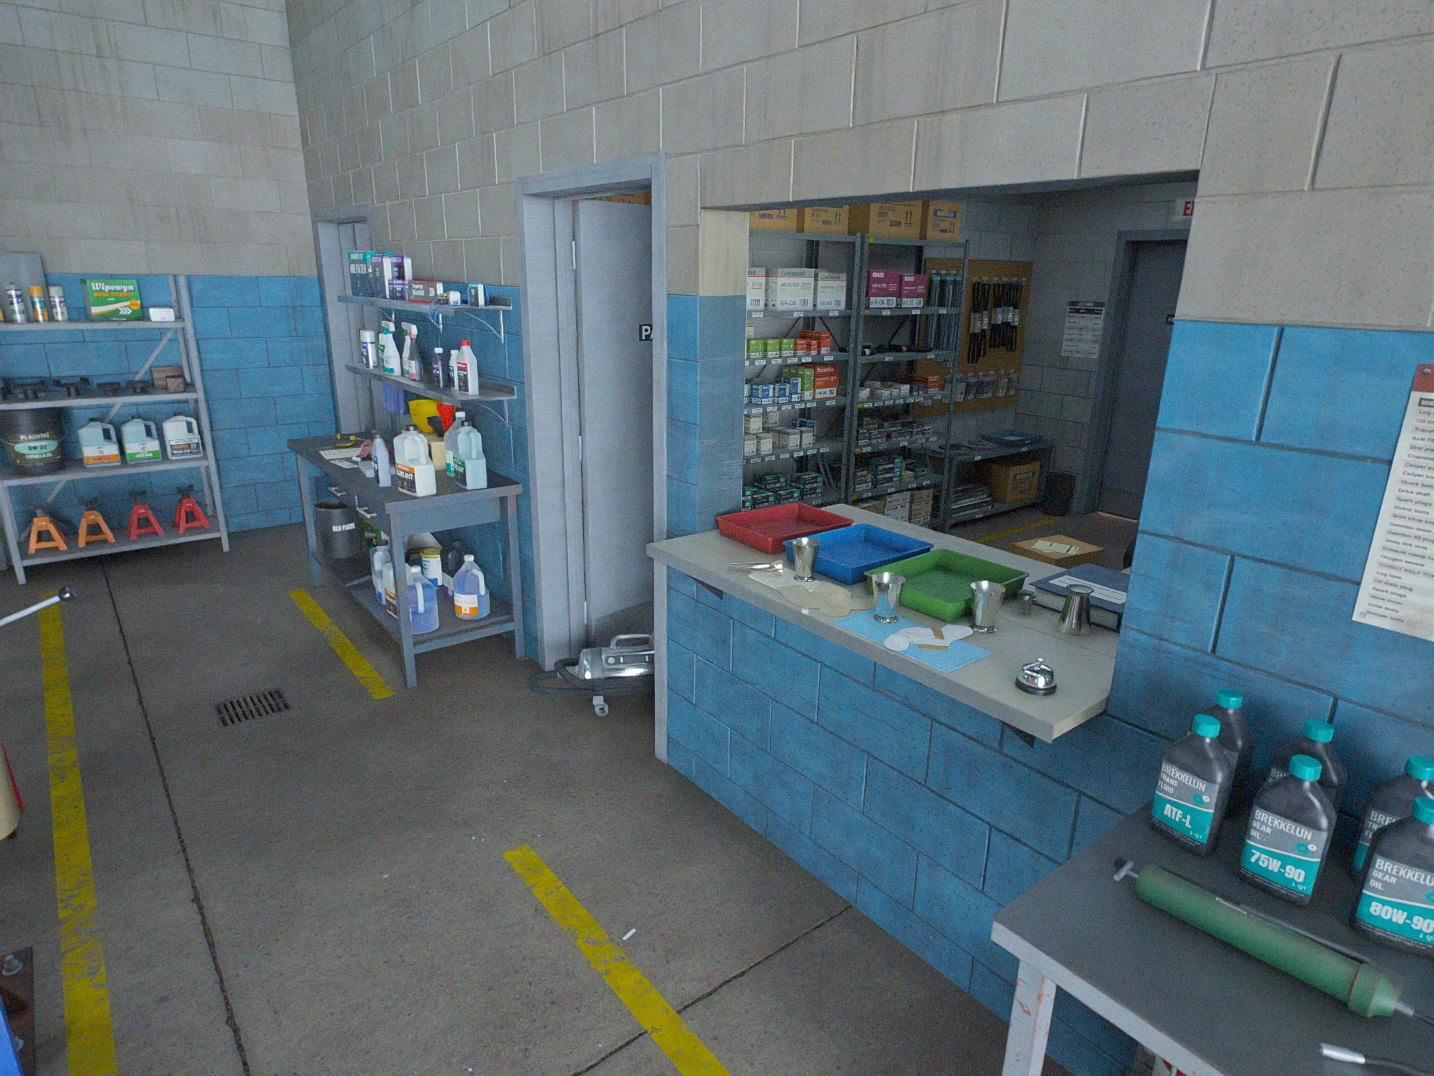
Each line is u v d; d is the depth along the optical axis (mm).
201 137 5378
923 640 2037
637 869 2701
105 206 5167
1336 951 1202
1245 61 1399
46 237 5038
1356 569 1399
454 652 4209
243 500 6036
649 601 4288
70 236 5101
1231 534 1541
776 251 5199
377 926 2448
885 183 2009
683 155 2585
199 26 5233
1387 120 1269
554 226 3497
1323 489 1417
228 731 3459
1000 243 6523
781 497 5204
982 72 1766
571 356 3699
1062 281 6685
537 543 3847
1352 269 1334
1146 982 1182
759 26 2240
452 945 2384
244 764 3232
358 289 4685
